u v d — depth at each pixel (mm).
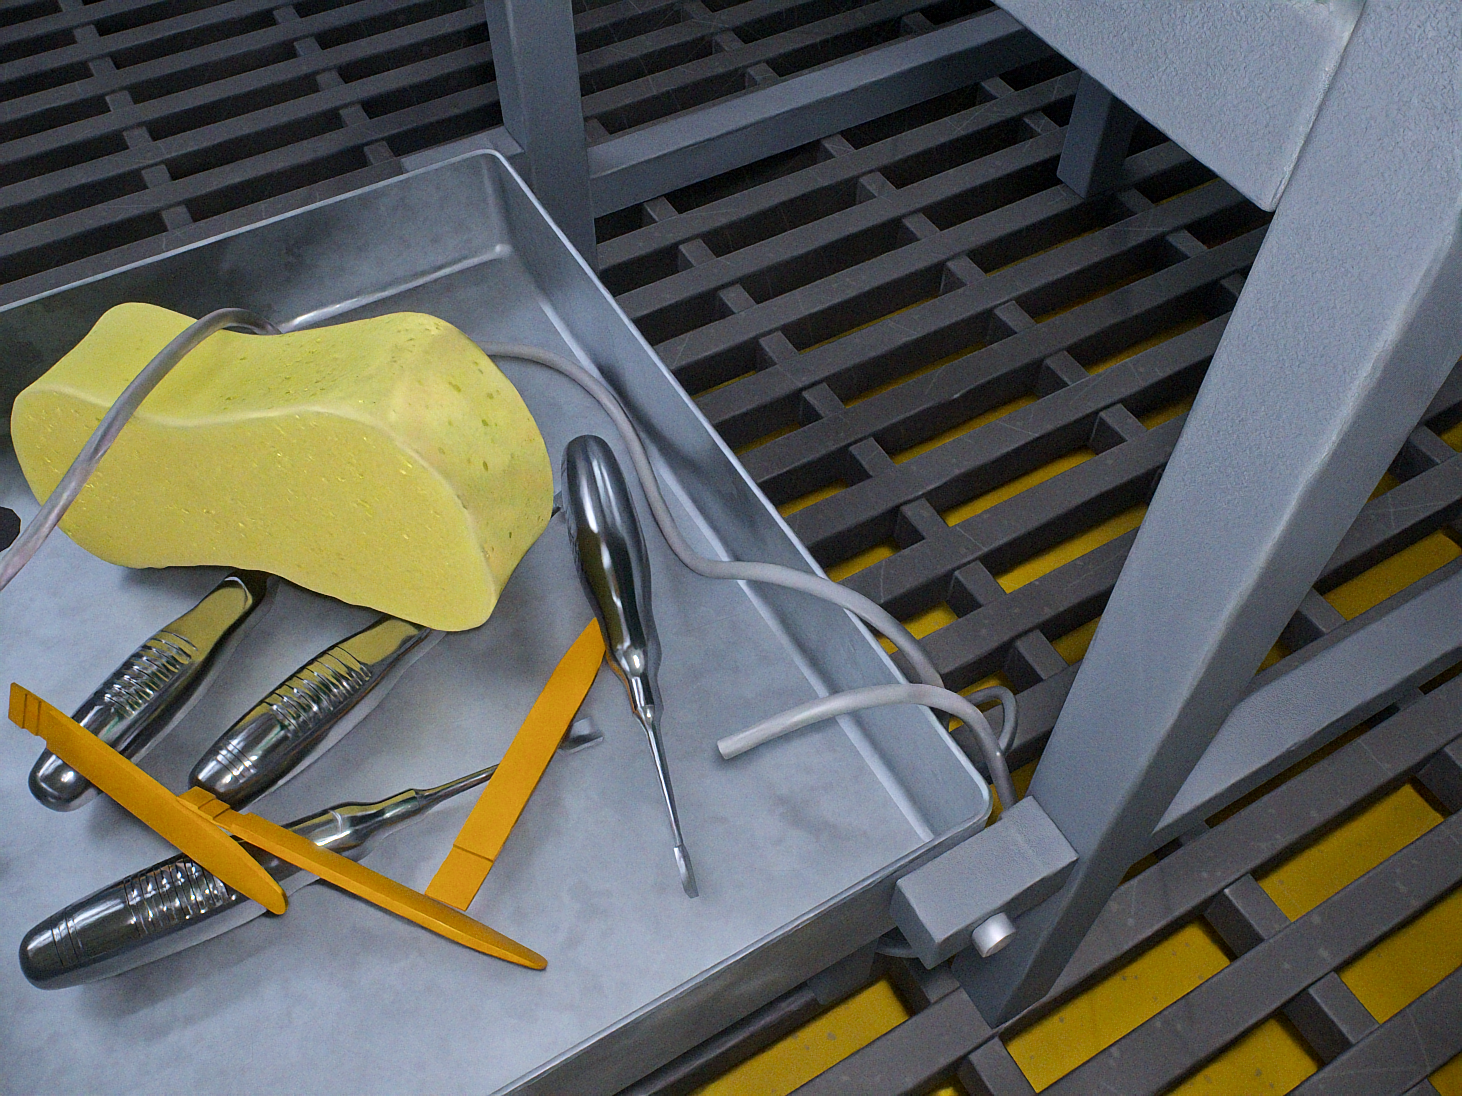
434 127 892
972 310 773
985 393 746
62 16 965
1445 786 607
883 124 904
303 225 552
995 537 668
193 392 437
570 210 620
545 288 591
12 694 418
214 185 842
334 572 452
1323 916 545
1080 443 743
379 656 450
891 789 444
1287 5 197
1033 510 679
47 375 437
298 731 427
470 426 421
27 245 805
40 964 378
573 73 565
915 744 417
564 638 482
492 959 408
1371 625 462
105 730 424
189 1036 393
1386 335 206
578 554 479
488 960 408
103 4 975
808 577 423
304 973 405
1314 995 529
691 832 434
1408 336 208
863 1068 507
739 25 965
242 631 468
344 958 408
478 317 588
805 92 660
